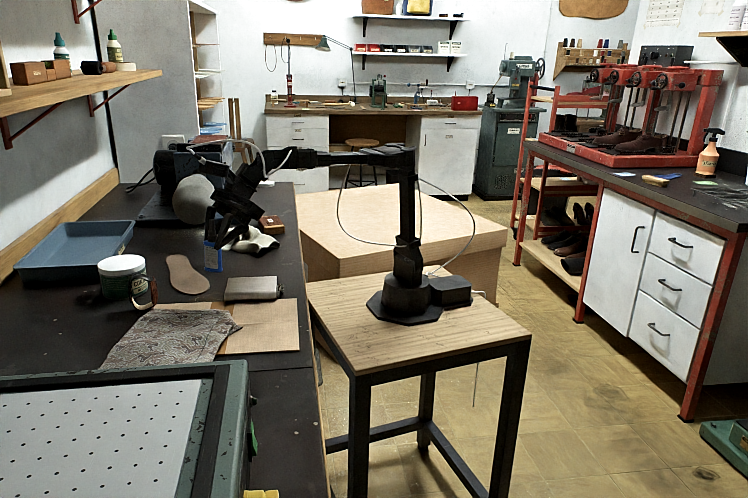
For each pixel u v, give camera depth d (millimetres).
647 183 2382
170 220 1584
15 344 958
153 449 517
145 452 513
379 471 1870
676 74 2612
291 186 2080
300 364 920
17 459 502
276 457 712
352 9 4996
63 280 1198
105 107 2030
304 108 4674
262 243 1439
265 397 831
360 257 2343
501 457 1463
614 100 3070
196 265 1316
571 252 3373
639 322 2420
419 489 1800
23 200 1368
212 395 598
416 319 1372
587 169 2727
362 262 2357
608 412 2217
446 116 4874
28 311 1074
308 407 811
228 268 1304
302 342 988
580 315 2918
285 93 5160
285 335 1003
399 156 1232
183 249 1415
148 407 576
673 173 2507
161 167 1815
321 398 2245
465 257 2687
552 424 2133
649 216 2332
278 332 1012
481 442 2023
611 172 2584
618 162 2656
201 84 2968
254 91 5108
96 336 990
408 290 1372
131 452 513
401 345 1266
